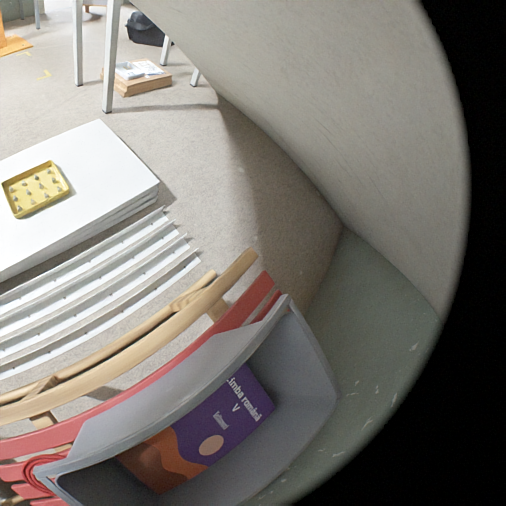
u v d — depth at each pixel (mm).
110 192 568
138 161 627
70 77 1032
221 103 987
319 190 702
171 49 1327
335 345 222
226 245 588
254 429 129
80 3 662
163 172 724
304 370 134
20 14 1670
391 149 97
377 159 139
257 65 310
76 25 732
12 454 152
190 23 363
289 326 159
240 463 87
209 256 571
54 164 582
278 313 157
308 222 631
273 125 617
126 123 849
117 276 540
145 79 940
